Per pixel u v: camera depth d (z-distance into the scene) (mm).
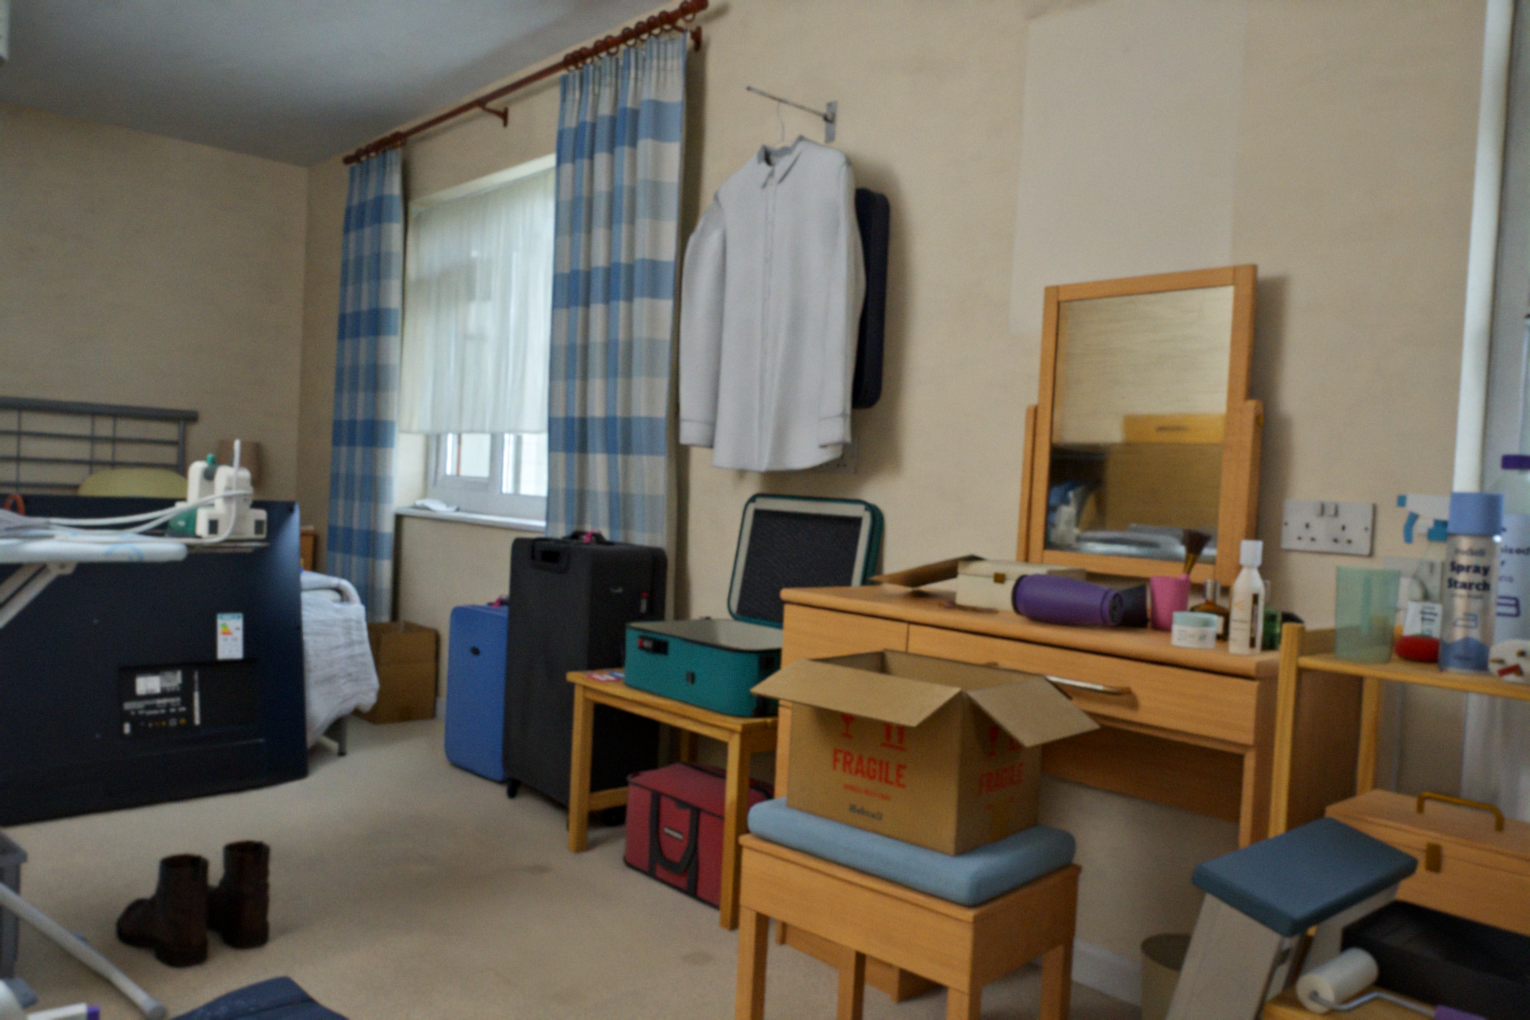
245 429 5373
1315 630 1485
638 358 3215
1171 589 1922
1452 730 1797
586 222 3447
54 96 4575
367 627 4450
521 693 3274
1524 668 1292
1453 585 1374
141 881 2539
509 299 4091
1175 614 1732
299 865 2692
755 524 2968
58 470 4876
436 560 4414
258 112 4646
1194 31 2139
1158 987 1832
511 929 2382
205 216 5204
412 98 4368
